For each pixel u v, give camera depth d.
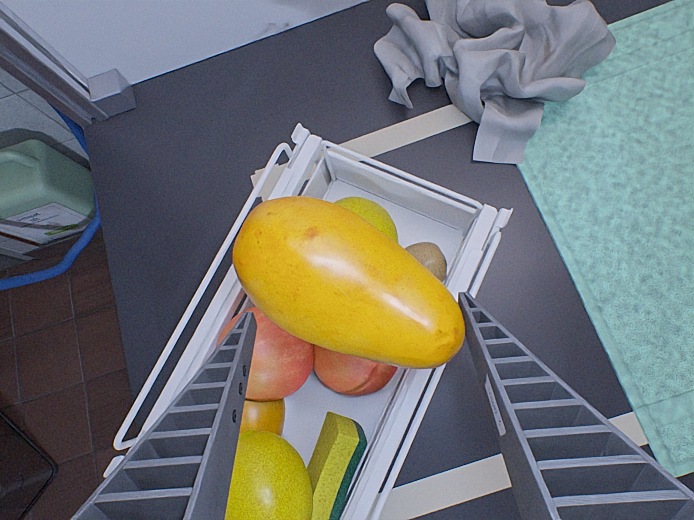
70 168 0.894
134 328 0.488
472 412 0.430
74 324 1.300
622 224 0.453
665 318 0.427
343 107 0.525
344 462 0.340
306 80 0.540
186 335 0.480
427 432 0.430
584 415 0.128
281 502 0.289
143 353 0.480
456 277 0.343
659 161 0.464
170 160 0.534
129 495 0.117
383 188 0.431
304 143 0.385
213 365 0.158
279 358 0.324
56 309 1.318
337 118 0.523
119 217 0.523
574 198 0.465
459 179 0.488
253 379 0.321
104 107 0.539
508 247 0.464
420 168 0.496
